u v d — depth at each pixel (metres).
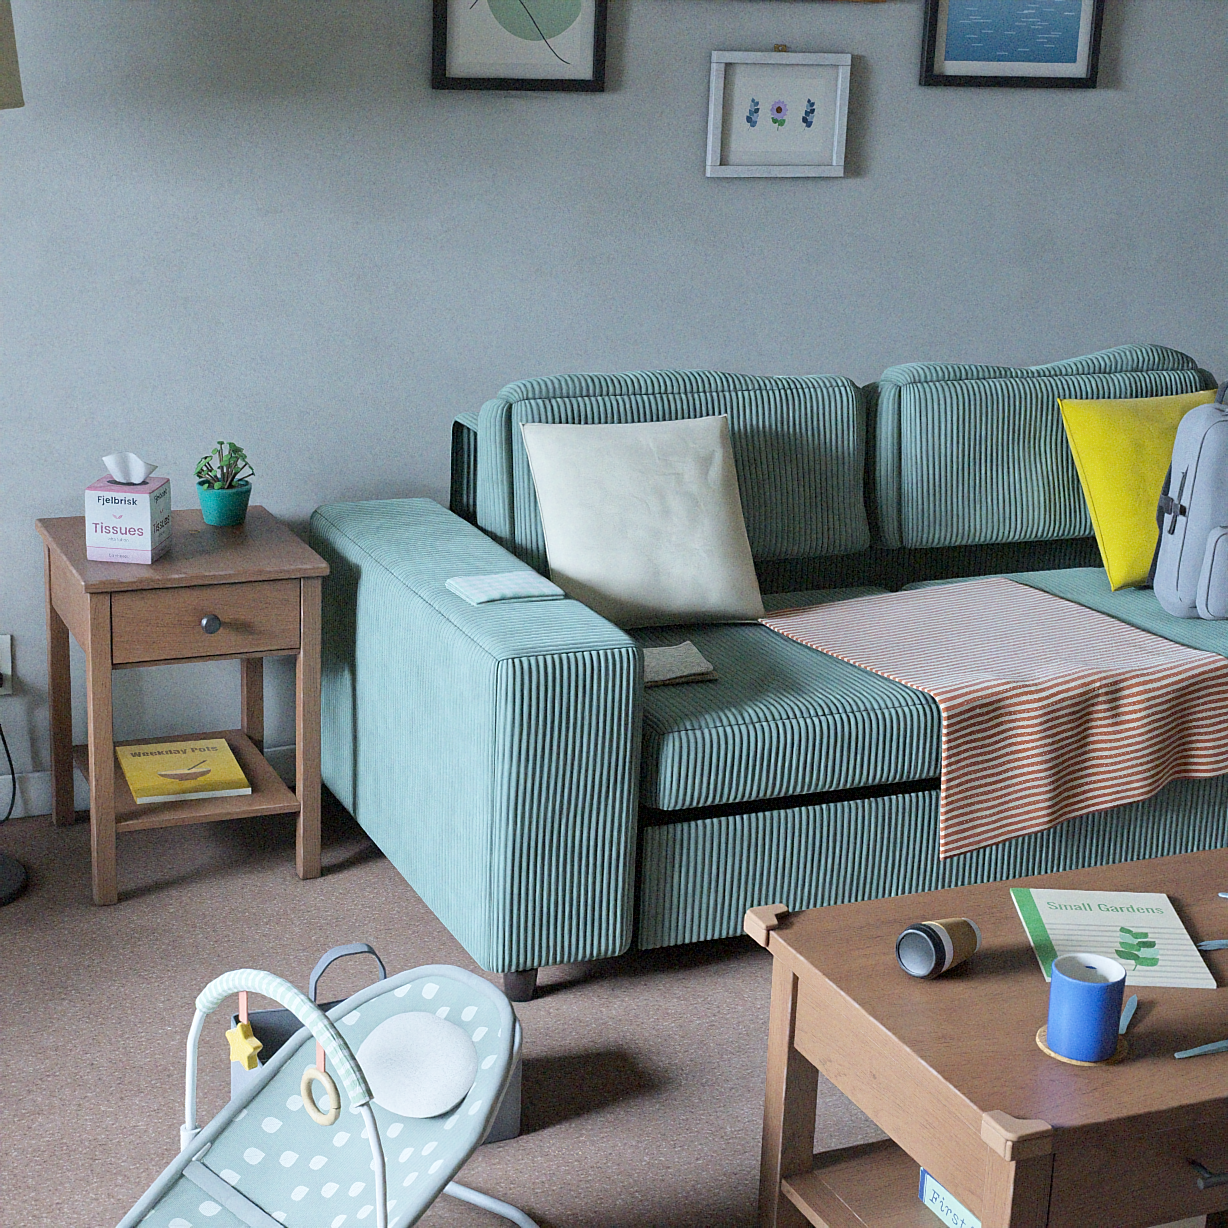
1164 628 4.109
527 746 3.373
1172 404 4.471
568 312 4.385
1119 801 3.844
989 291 4.759
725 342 4.541
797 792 3.611
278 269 4.130
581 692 3.388
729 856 3.616
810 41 4.434
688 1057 3.396
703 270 4.477
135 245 4.014
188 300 4.079
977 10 4.550
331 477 4.282
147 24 3.918
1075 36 4.658
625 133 4.331
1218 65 4.835
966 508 4.401
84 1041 3.371
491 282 4.304
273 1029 3.180
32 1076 3.262
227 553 3.862
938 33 4.529
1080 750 3.793
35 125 3.889
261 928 3.780
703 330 4.513
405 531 3.988
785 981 2.781
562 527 3.909
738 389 4.203
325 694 4.150
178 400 4.122
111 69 3.914
